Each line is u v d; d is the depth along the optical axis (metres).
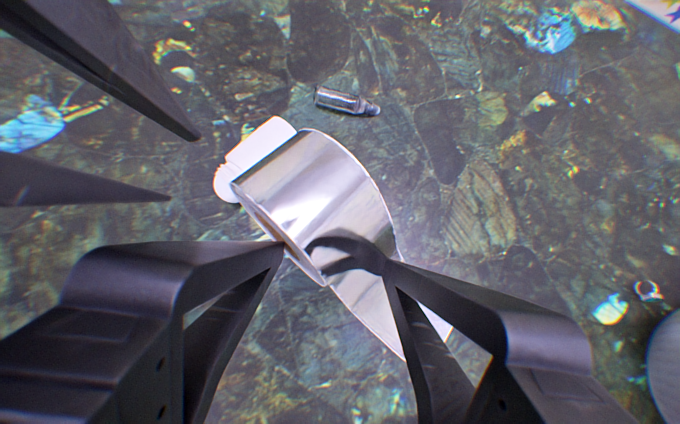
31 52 0.283
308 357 0.257
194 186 0.277
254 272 0.088
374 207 0.103
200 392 0.068
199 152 0.286
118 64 0.055
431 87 0.350
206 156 0.286
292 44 0.333
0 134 0.261
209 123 0.295
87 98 0.281
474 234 0.312
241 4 0.335
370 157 0.314
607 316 0.313
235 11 0.332
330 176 0.094
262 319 0.258
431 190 0.316
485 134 0.346
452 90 0.354
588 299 0.315
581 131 0.371
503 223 0.321
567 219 0.335
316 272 0.102
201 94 0.301
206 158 0.285
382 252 0.121
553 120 0.368
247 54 0.321
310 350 0.259
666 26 0.450
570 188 0.347
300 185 0.091
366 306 0.129
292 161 0.096
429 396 0.076
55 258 0.244
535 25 0.404
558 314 0.061
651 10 0.445
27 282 0.237
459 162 0.331
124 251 0.051
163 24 0.313
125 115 0.283
